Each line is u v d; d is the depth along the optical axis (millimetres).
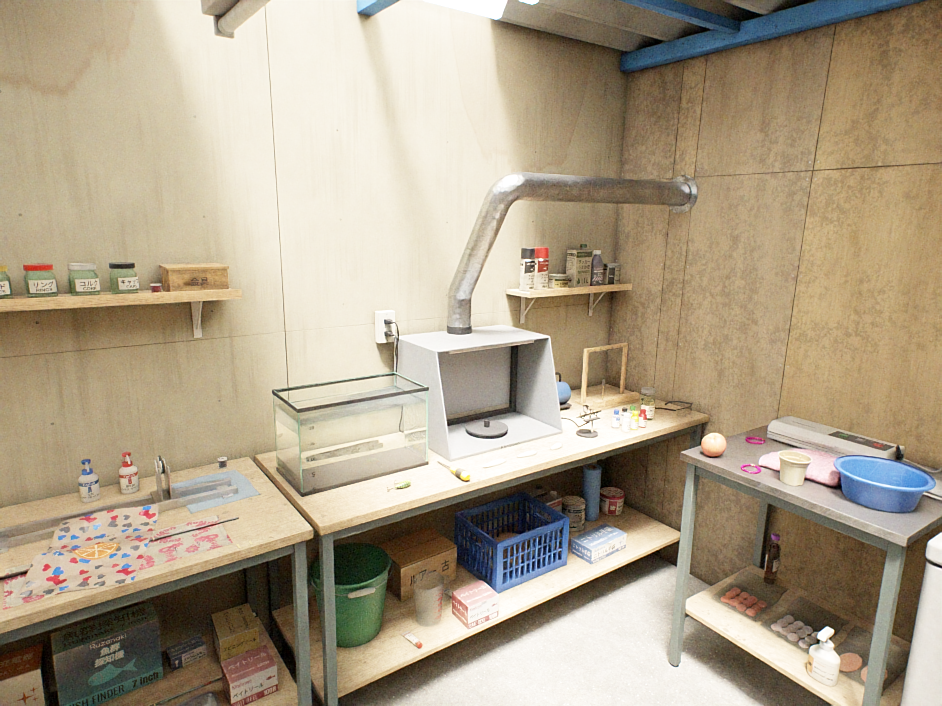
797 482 1884
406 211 2340
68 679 1793
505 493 2940
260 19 1924
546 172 2701
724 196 2544
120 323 1861
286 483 1950
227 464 2090
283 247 2096
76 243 1761
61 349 1790
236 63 1908
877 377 2162
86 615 1418
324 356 2261
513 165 2590
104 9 1700
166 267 1773
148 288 1886
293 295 2149
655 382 2941
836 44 2152
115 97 1749
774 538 2409
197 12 1824
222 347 2045
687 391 2800
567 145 2740
